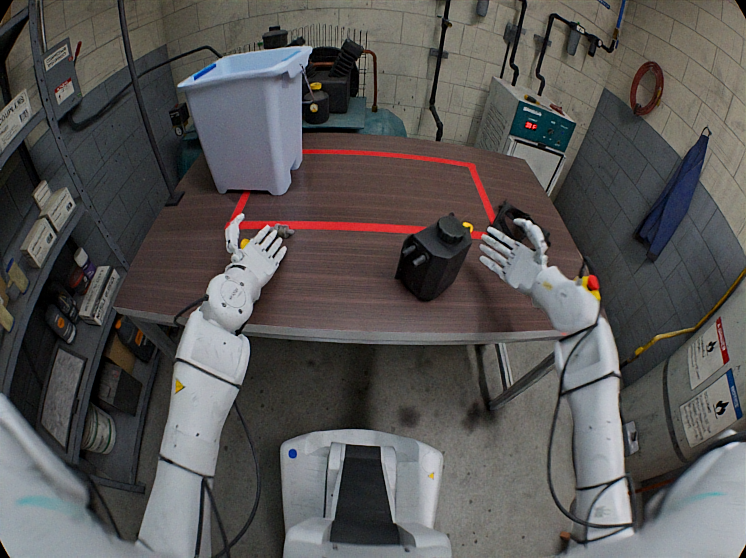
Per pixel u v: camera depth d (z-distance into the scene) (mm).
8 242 302
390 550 209
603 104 1365
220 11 1083
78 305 750
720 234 512
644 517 696
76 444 452
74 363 600
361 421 1167
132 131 1095
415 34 1326
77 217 551
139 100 448
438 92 1618
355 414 1183
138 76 923
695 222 705
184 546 169
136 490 729
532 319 566
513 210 745
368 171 831
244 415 1120
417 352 1378
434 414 1202
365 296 572
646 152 1040
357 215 710
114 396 768
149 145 1299
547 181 1459
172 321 523
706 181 571
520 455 1080
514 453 1087
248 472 975
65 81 402
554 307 370
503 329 548
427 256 490
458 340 564
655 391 668
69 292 745
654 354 1026
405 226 699
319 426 1137
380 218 709
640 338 1171
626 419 797
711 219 573
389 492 507
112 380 803
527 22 1138
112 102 844
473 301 584
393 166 859
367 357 1346
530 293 455
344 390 1243
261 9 1140
